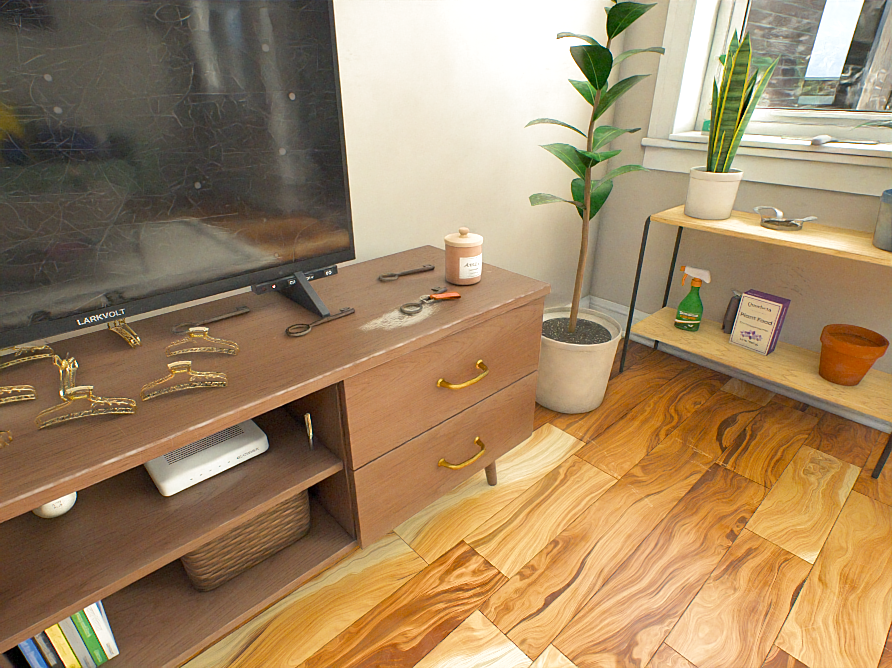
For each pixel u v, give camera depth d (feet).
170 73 2.493
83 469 1.965
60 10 2.154
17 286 2.364
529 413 4.228
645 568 3.784
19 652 2.576
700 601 3.544
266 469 2.997
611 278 7.152
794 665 3.156
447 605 3.518
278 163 3.005
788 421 5.413
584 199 4.927
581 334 5.492
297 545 3.298
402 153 4.416
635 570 3.768
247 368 2.654
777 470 4.733
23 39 2.107
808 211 5.219
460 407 3.536
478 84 4.738
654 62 5.856
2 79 2.104
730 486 4.547
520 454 4.938
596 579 3.700
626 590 3.621
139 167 2.536
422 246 4.603
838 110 5.238
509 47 4.846
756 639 3.303
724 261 5.972
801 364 5.184
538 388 5.608
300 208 3.195
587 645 3.268
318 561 3.188
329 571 3.762
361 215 4.341
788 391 5.834
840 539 4.022
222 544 2.906
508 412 3.995
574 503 4.365
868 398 4.630
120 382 2.532
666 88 5.805
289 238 3.211
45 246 2.385
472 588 3.635
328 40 2.965
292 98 2.935
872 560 3.846
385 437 3.109
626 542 3.997
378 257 4.615
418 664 3.163
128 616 2.862
